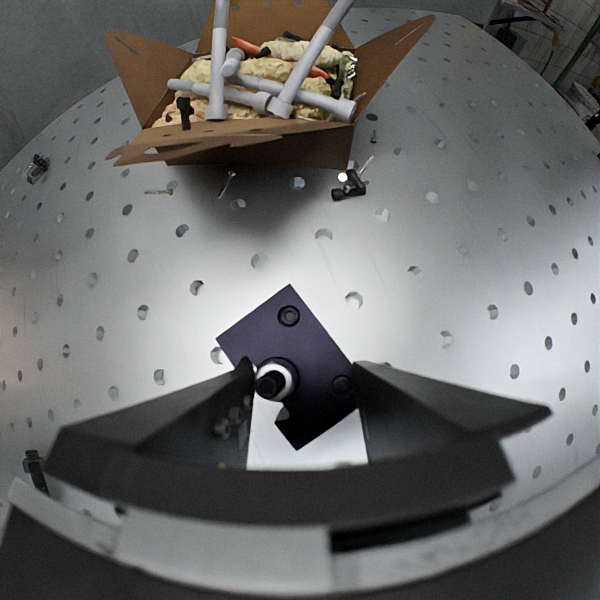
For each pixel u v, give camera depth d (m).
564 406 0.140
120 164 0.080
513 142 0.199
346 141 0.164
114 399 0.172
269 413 0.161
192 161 0.205
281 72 0.161
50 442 0.160
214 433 0.063
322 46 0.116
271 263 0.183
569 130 0.206
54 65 0.223
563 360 0.149
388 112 0.211
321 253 0.182
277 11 0.145
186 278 0.185
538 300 0.163
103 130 0.241
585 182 0.185
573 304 0.158
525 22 0.502
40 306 0.191
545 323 0.158
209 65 0.159
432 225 0.182
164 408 0.051
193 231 0.193
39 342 0.183
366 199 0.190
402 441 0.056
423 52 0.242
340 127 0.152
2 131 0.250
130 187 0.210
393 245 0.180
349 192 0.185
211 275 0.184
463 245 0.178
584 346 0.148
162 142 0.105
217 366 0.170
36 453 0.150
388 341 0.166
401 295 0.172
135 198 0.207
